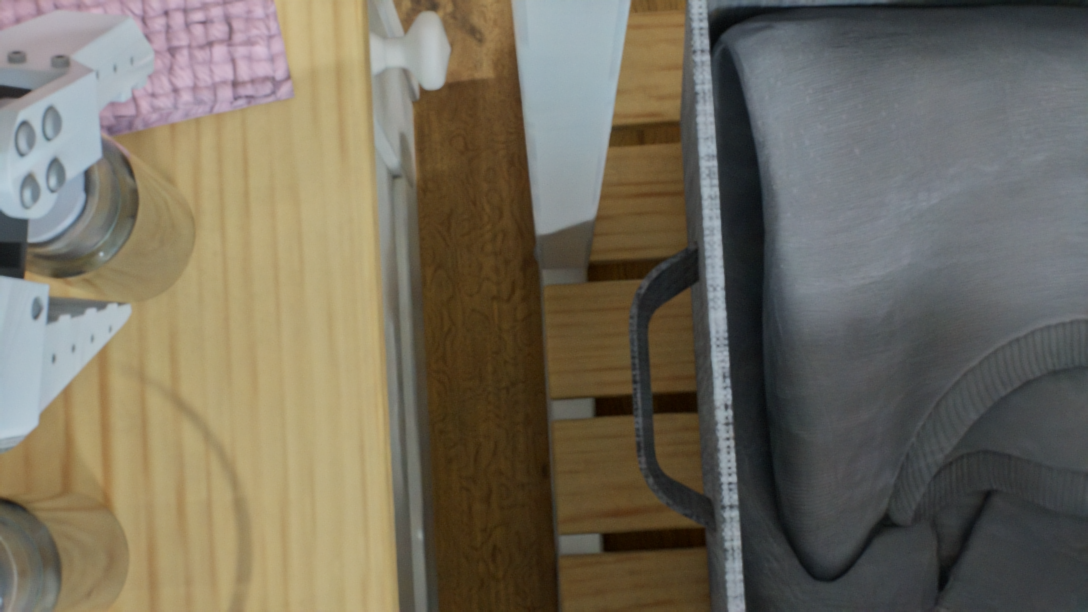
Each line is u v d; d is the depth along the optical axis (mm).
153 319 497
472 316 1049
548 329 944
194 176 500
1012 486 835
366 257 499
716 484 726
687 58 765
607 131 568
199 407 496
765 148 780
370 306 499
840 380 799
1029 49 791
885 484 832
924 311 804
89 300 425
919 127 787
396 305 908
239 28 494
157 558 493
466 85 1058
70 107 365
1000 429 821
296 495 494
